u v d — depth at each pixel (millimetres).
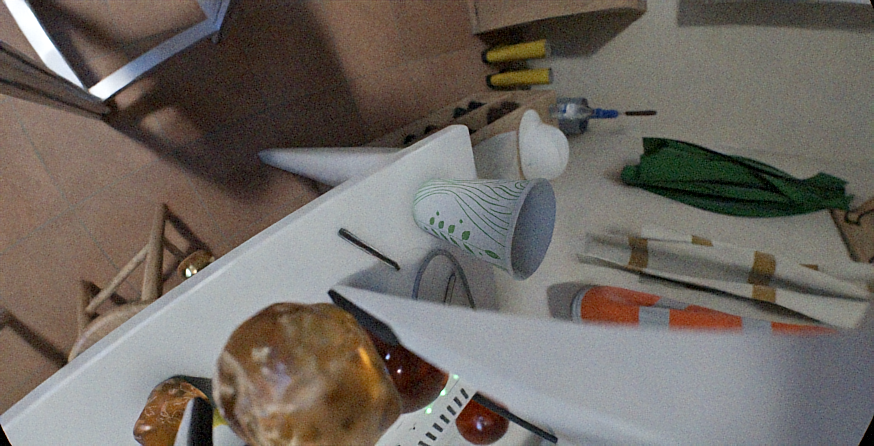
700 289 533
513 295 735
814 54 639
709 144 1136
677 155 791
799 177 740
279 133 823
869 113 550
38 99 206
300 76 827
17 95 163
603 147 1374
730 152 1026
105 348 108
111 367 109
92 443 96
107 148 493
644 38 1123
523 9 1100
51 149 395
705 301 533
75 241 463
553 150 947
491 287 408
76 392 93
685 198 838
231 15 492
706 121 1110
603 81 1381
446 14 1203
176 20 537
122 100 496
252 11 668
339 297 69
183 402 120
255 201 811
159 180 602
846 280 338
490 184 215
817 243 506
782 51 731
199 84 625
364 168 343
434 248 298
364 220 228
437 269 309
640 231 798
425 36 1148
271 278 180
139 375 121
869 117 555
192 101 623
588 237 761
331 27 854
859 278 316
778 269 409
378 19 970
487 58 1418
